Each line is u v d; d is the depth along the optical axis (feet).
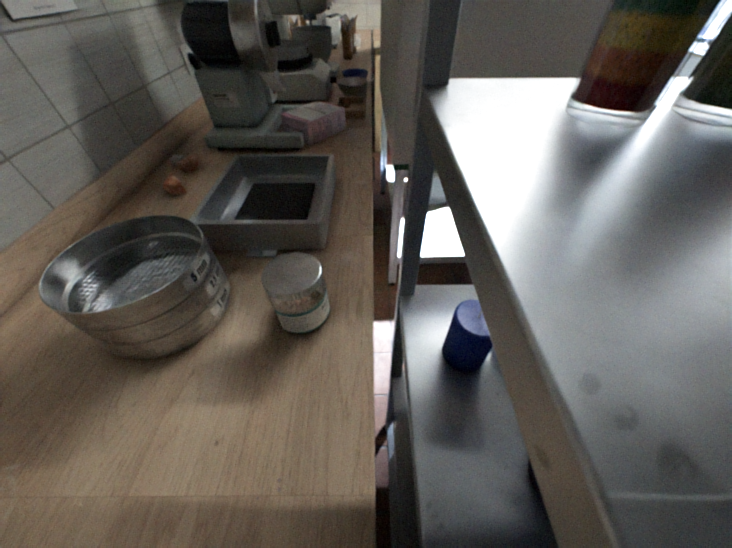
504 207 0.485
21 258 1.710
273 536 0.992
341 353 1.458
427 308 1.729
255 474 1.113
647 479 0.228
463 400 1.363
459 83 0.991
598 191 0.518
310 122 3.002
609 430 0.252
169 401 1.300
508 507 1.094
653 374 0.287
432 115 0.809
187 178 2.663
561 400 0.271
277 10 4.475
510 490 1.130
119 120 2.446
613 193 0.513
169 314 1.294
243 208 2.204
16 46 1.737
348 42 5.735
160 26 2.927
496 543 1.026
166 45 3.011
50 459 1.149
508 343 0.364
